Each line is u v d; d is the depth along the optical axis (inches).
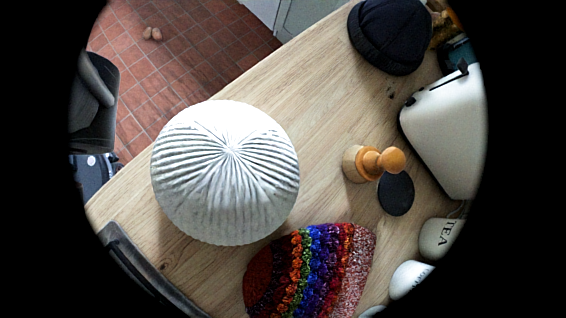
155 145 7.51
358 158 12.27
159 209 10.35
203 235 6.79
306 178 12.72
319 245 10.10
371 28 15.13
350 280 10.62
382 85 16.35
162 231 10.07
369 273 11.86
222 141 6.76
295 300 8.85
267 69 14.26
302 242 10.15
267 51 56.72
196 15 54.90
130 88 45.35
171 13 53.37
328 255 10.14
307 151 13.23
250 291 9.48
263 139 7.48
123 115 43.30
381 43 15.09
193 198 6.24
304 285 9.15
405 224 13.39
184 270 9.75
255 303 9.10
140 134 43.17
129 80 45.70
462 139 10.68
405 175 14.08
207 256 10.25
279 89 14.03
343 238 10.65
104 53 45.80
